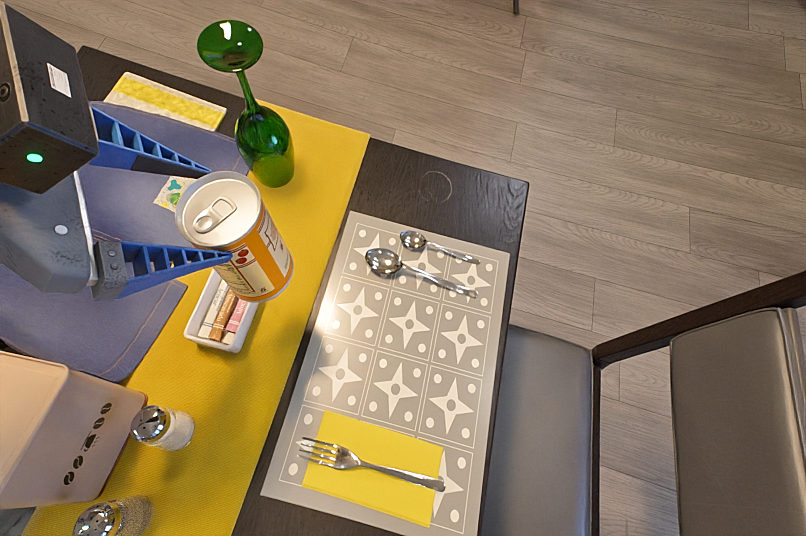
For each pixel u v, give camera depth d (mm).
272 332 582
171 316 581
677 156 1738
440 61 1844
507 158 1679
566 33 1959
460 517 514
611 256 1547
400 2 1955
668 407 1358
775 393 558
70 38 1711
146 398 537
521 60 1880
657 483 1273
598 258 1540
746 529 550
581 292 1484
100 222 618
